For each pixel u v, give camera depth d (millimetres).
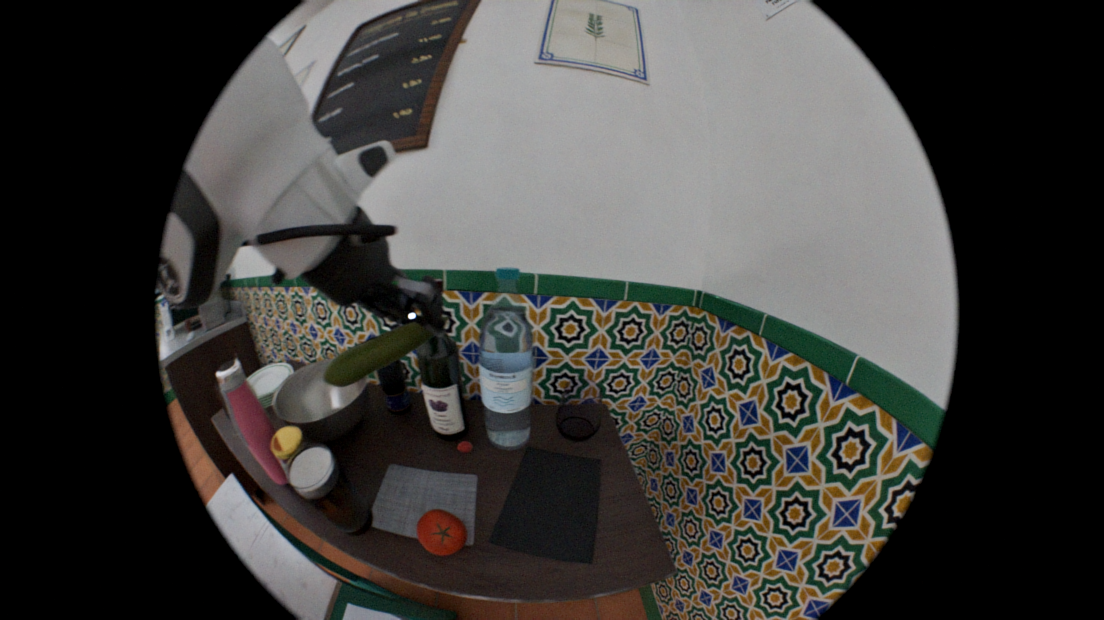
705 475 375
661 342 541
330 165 70
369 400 396
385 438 312
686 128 395
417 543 151
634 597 344
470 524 205
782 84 120
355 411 273
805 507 105
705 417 436
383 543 128
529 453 355
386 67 246
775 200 259
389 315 205
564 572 152
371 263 129
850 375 114
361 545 106
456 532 162
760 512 187
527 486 286
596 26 271
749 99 222
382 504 185
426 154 373
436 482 260
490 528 207
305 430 177
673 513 431
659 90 359
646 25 266
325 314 433
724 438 357
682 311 523
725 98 289
